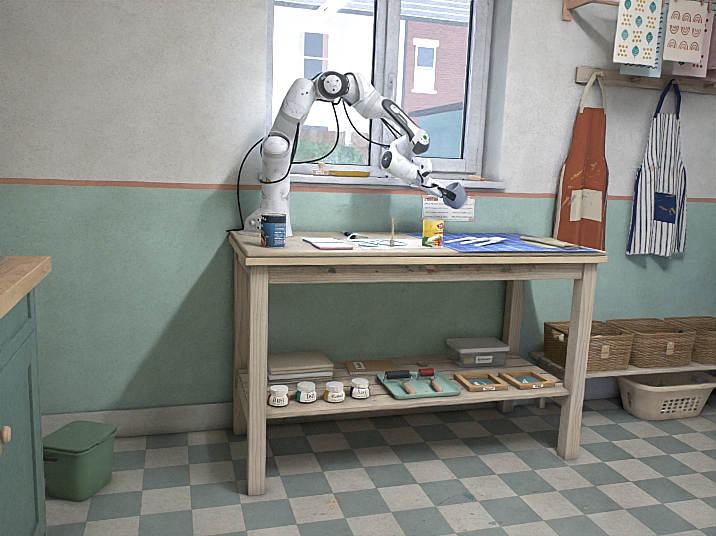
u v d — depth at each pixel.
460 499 2.250
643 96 3.085
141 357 2.614
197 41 2.462
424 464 2.504
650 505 2.261
